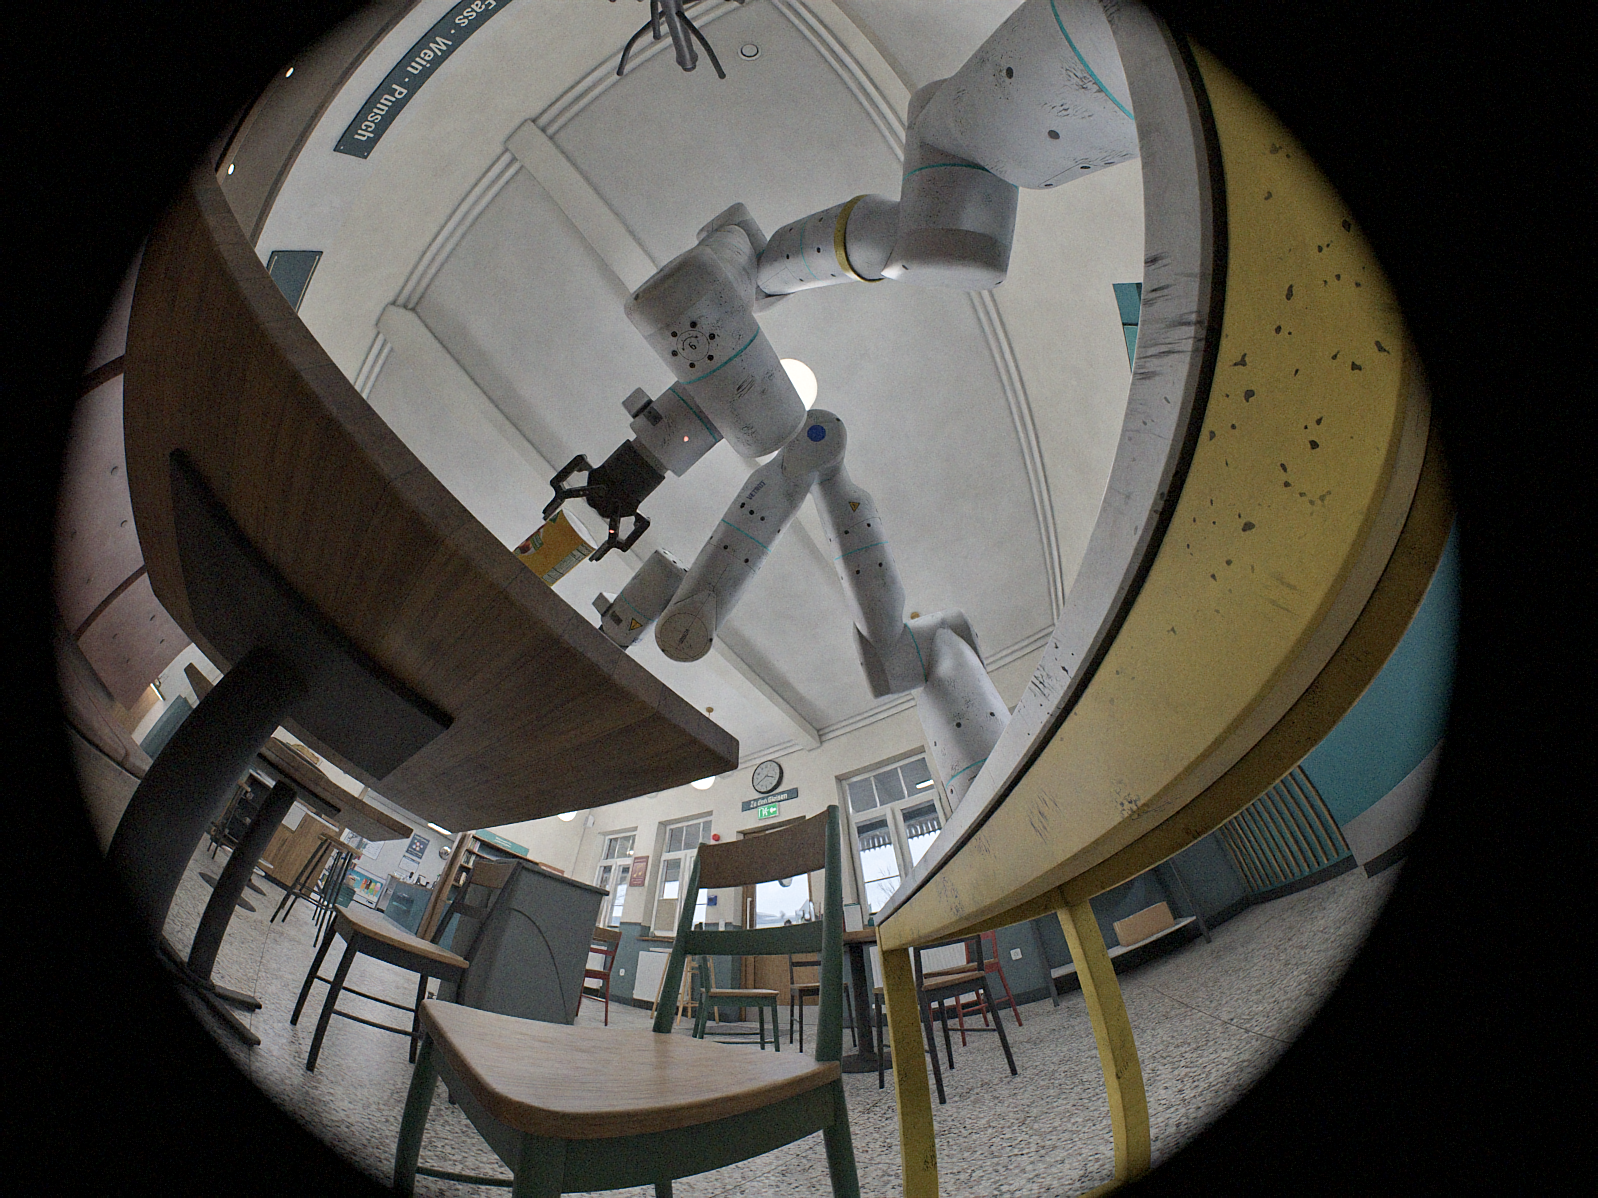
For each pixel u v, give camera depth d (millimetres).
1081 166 117
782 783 4638
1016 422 2455
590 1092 137
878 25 885
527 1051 188
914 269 283
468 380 2237
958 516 2984
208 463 113
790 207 1726
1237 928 802
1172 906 1418
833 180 1611
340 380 124
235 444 112
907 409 2483
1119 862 276
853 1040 1554
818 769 4483
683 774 290
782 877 560
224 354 80
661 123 1375
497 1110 86
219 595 169
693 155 1518
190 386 80
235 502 133
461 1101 115
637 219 1749
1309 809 615
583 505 2892
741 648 3916
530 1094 110
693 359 296
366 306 1537
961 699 447
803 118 1369
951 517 2992
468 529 174
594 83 1118
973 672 477
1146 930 1298
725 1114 151
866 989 1505
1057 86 70
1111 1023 199
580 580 3404
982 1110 457
